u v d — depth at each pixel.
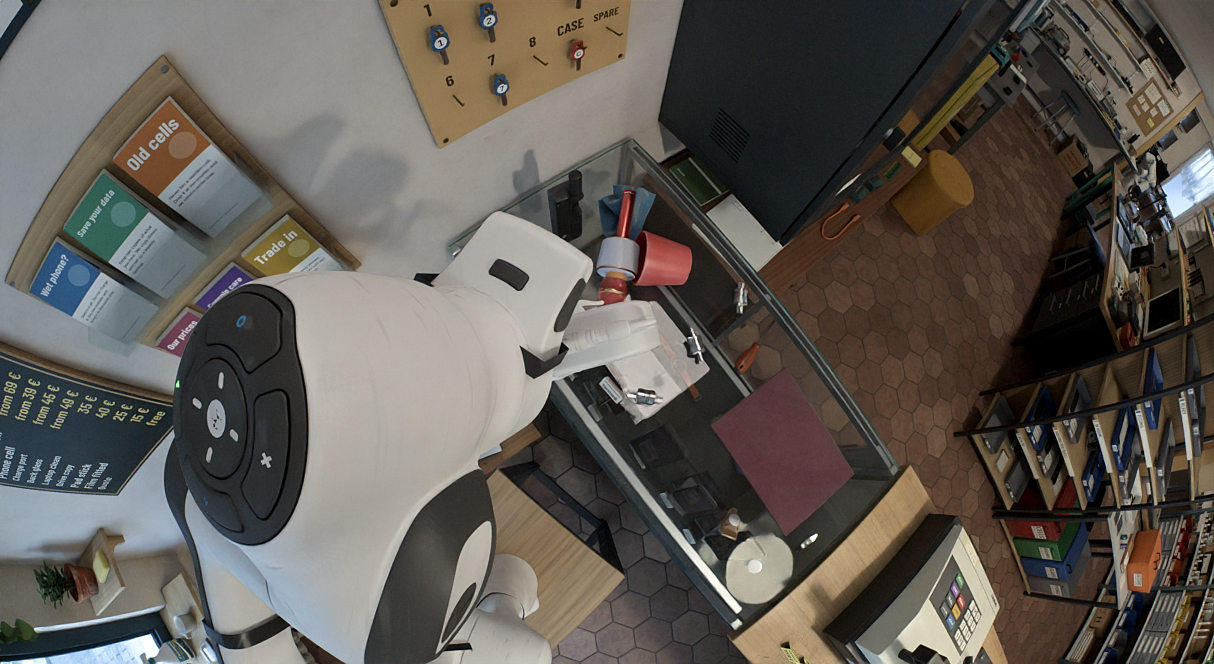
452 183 0.745
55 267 0.211
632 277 0.833
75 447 0.363
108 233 0.267
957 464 1.703
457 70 0.514
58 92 0.114
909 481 0.774
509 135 0.732
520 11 0.483
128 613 0.595
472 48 0.495
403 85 0.493
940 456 1.717
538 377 0.219
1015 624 1.400
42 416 0.263
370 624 0.114
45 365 0.248
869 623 0.600
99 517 0.523
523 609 0.695
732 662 1.451
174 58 0.224
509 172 0.829
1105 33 1.242
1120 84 1.424
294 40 0.325
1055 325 1.526
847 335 1.866
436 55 0.469
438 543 0.129
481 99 0.593
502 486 0.927
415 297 0.138
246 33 0.273
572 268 0.219
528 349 0.209
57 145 0.149
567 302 0.219
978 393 1.810
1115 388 0.887
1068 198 2.330
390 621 0.118
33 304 0.202
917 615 0.527
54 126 0.132
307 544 0.084
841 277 1.947
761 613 0.711
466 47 0.488
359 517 0.099
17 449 0.207
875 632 0.572
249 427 0.079
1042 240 2.163
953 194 1.681
